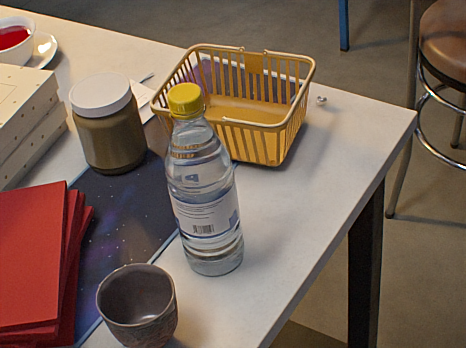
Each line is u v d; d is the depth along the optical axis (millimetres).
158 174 899
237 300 750
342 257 1791
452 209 1861
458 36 1465
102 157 883
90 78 881
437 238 1797
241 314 736
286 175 877
